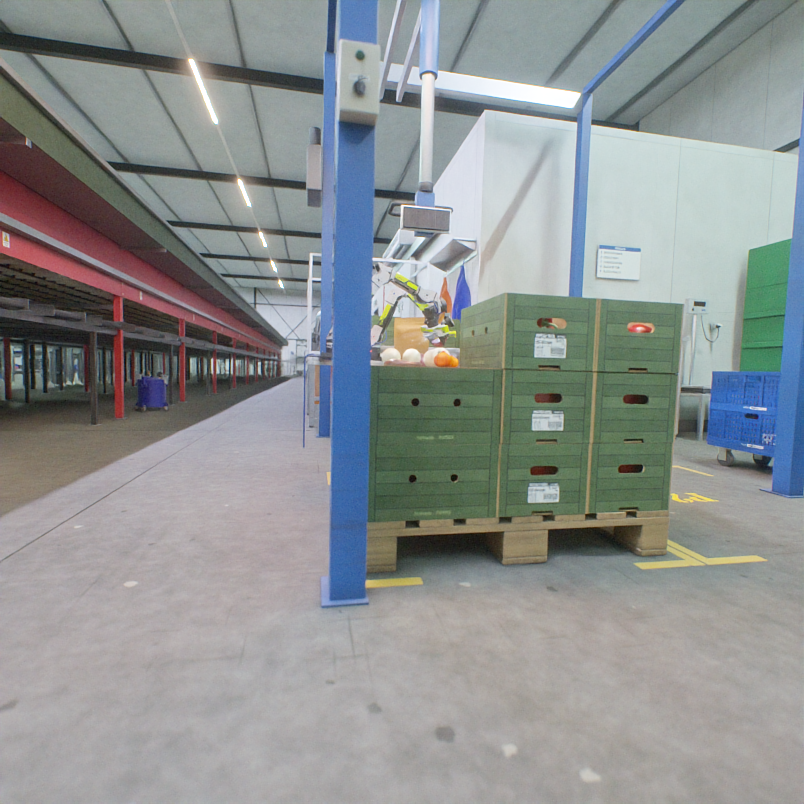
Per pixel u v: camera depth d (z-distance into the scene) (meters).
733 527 1.764
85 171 2.977
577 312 1.351
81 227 3.773
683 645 0.980
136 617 1.033
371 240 1.076
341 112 1.003
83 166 2.950
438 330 2.125
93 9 6.953
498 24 7.040
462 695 0.812
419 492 1.296
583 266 4.135
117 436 3.539
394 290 2.482
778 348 4.358
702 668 0.904
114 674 0.842
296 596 1.146
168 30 7.351
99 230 4.022
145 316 6.528
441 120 9.784
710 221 4.706
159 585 1.184
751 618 1.098
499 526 1.349
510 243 4.304
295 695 0.801
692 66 7.876
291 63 8.072
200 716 0.747
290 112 9.629
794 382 2.223
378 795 0.617
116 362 4.550
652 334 1.404
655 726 0.751
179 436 3.619
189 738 0.703
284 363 32.100
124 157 11.917
